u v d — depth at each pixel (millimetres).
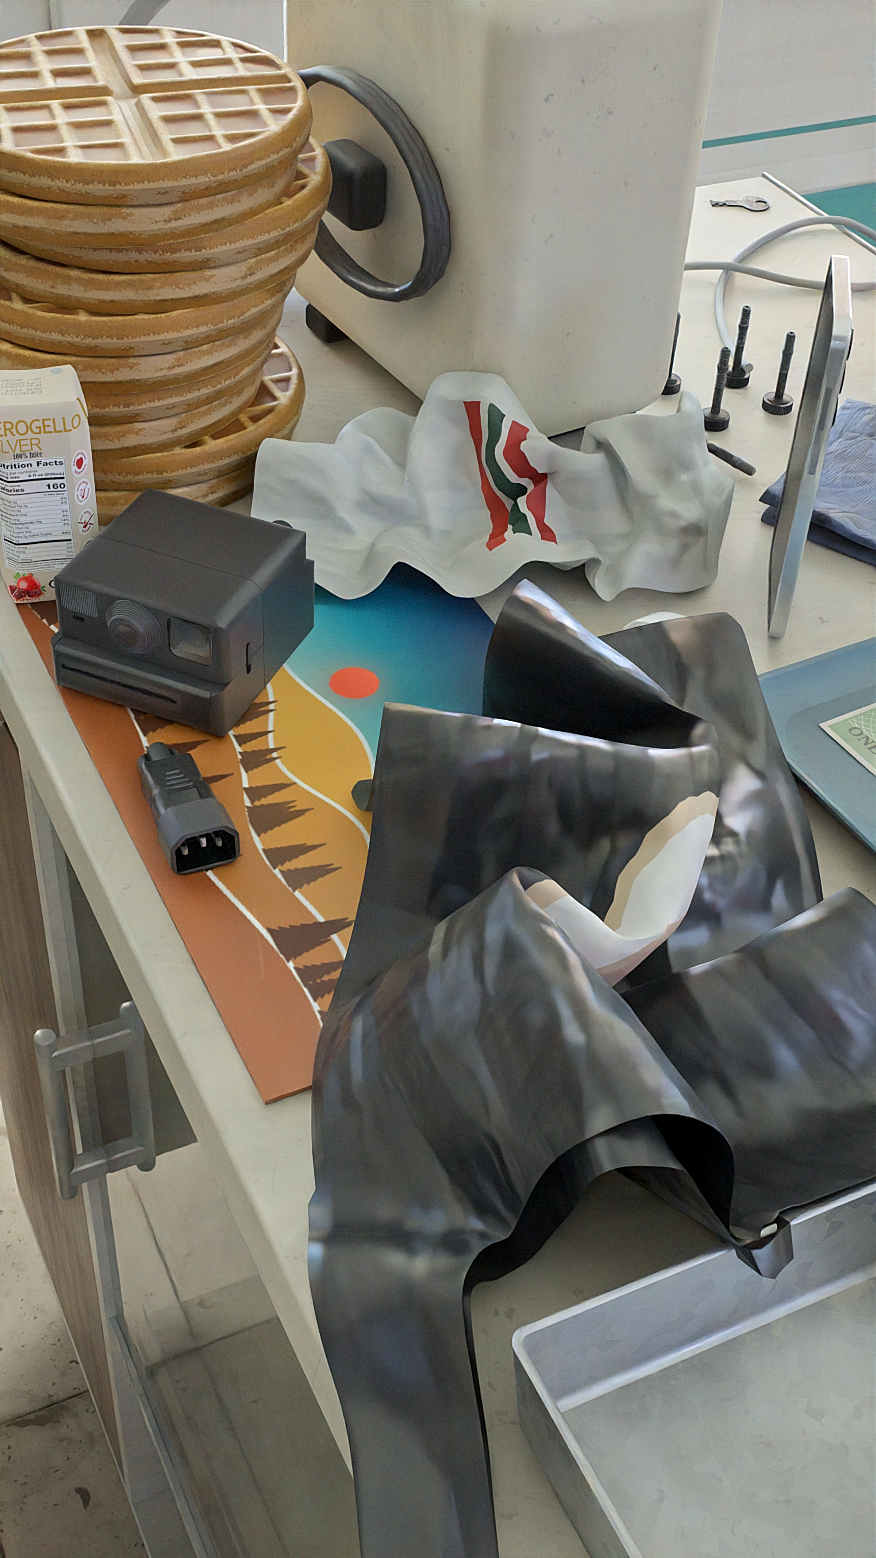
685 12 815
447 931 596
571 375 911
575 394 921
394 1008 598
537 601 696
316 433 965
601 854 633
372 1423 528
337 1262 545
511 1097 548
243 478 903
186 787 714
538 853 642
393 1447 524
